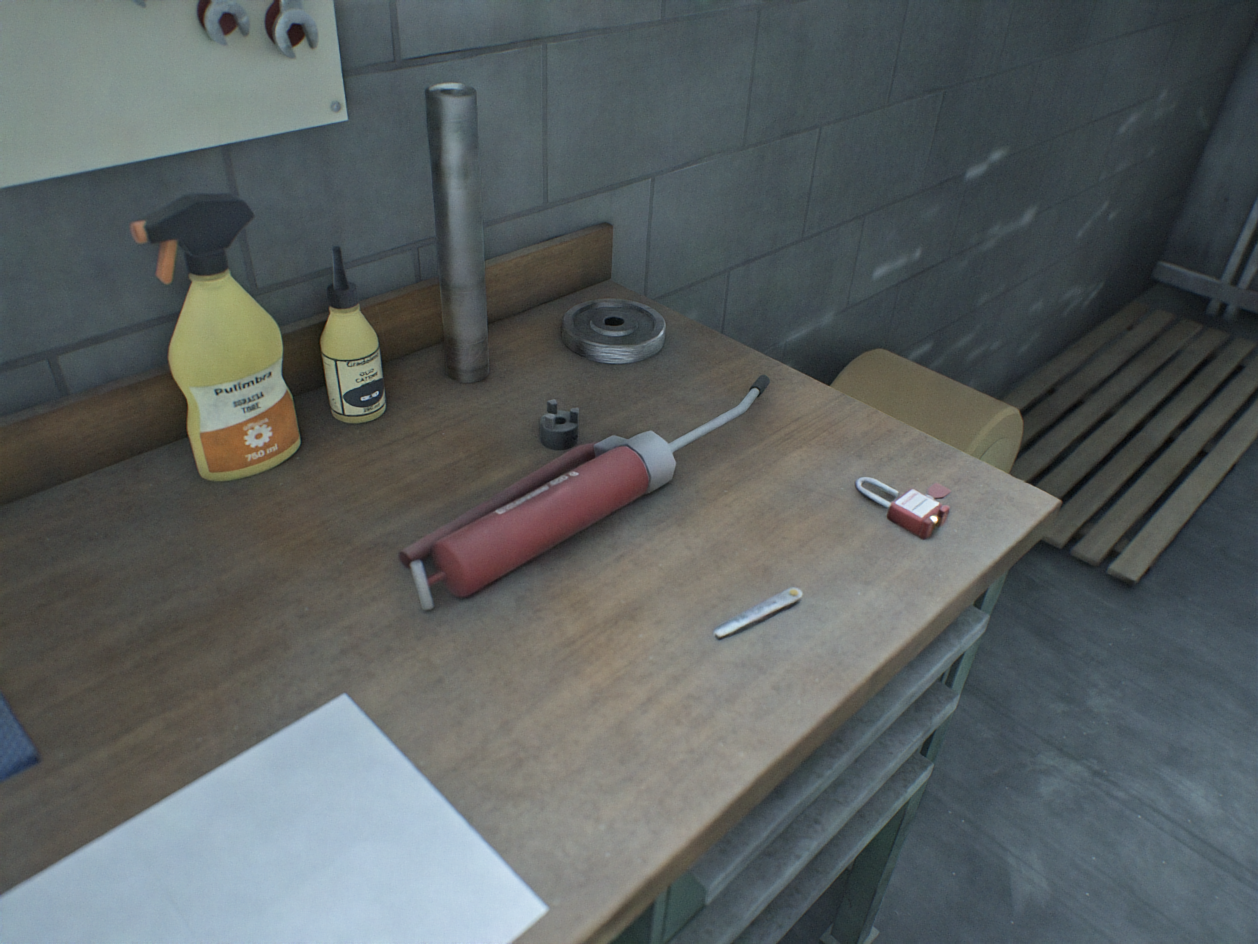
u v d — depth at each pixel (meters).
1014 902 1.573
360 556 0.864
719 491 0.969
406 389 1.094
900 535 0.927
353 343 0.979
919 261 2.089
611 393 1.109
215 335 0.859
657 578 0.860
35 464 0.896
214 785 0.666
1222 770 1.809
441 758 0.694
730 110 1.414
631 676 0.766
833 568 0.883
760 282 1.680
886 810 1.085
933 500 0.939
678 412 1.084
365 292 1.104
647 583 0.854
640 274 1.438
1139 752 1.833
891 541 0.919
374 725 0.714
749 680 0.769
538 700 0.742
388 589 0.831
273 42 0.888
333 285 0.969
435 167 0.968
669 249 1.460
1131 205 2.960
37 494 0.911
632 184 1.338
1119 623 2.116
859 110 1.656
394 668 0.760
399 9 0.977
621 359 1.161
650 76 1.268
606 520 0.922
